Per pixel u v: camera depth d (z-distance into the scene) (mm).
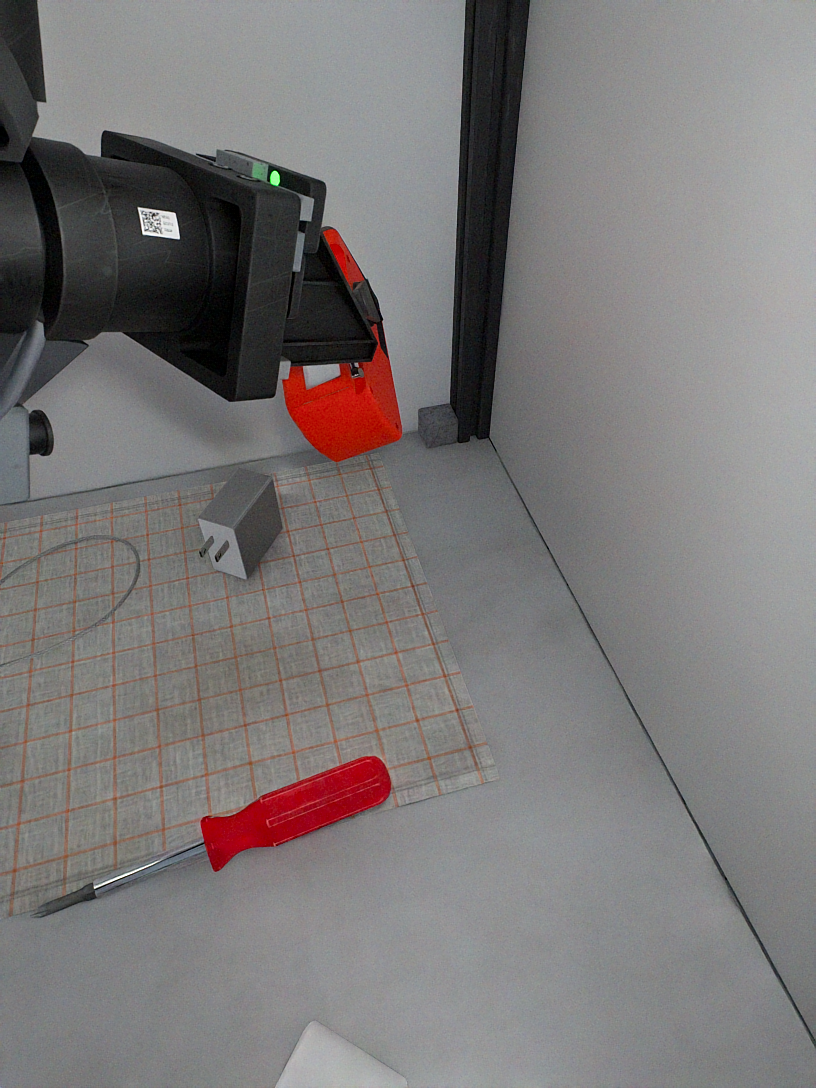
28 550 599
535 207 491
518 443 613
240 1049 378
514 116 486
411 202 539
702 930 412
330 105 481
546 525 589
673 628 427
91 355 558
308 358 340
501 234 543
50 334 246
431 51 475
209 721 496
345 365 388
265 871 434
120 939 412
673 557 410
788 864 367
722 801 415
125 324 262
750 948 406
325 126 489
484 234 546
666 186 350
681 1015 386
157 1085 369
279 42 450
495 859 437
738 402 330
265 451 665
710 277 332
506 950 406
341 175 513
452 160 526
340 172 511
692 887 426
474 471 656
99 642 539
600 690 510
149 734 491
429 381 658
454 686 512
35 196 230
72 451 613
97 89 443
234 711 501
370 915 418
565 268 467
